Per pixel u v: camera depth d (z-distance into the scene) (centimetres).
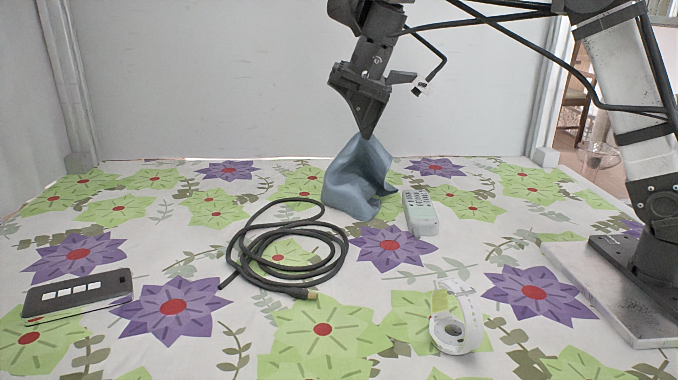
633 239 64.1
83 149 91.7
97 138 93.8
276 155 100.0
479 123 100.9
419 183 88.0
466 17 91.9
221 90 92.5
